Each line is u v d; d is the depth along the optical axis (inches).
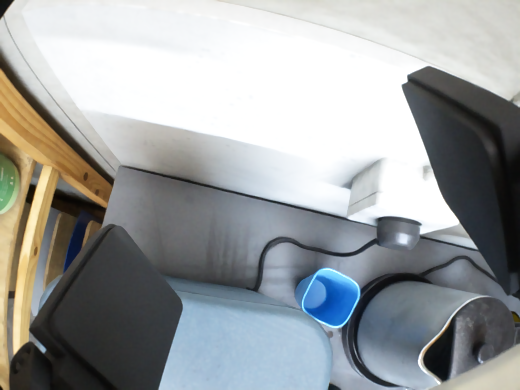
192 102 11.14
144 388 2.77
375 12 6.51
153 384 2.89
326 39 7.20
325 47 7.25
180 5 6.91
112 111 13.00
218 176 19.11
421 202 11.91
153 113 12.55
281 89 9.36
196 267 20.48
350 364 20.40
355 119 10.06
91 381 2.36
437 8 5.82
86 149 21.38
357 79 8.13
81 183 21.73
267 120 11.39
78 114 15.48
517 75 6.70
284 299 20.82
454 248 22.93
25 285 16.54
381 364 17.21
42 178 17.66
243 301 8.59
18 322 15.90
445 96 2.01
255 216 21.50
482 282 22.81
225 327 8.16
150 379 2.89
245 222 21.35
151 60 9.01
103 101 12.19
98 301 2.79
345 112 9.81
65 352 2.28
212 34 7.54
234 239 21.08
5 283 15.66
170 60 8.89
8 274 16.00
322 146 12.47
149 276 3.60
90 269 2.87
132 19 7.27
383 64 7.32
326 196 18.49
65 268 38.32
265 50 7.81
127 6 6.79
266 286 20.83
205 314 8.16
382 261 22.05
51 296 2.54
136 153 18.01
